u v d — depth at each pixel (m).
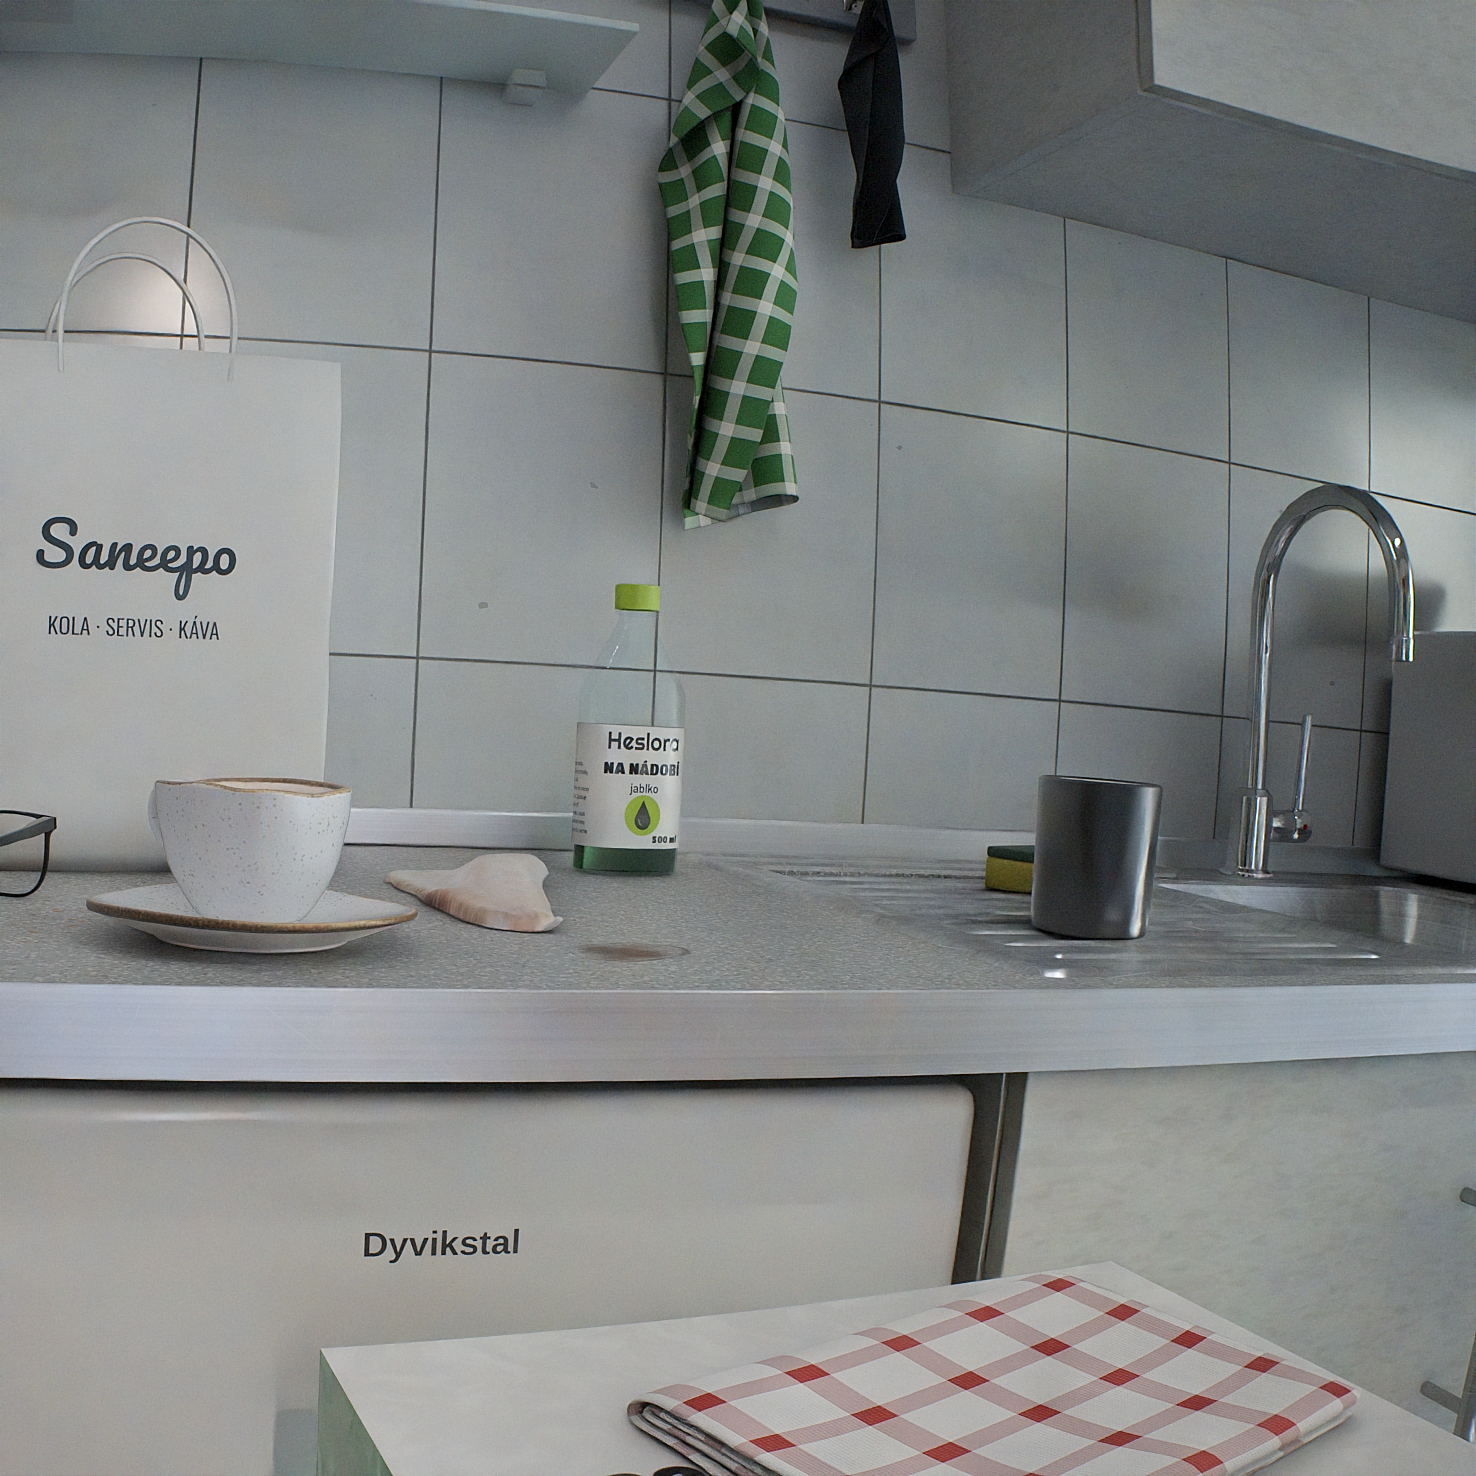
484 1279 0.717
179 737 1.017
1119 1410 0.474
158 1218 0.689
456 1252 0.713
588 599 1.283
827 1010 0.699
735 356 1.194
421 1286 0.713
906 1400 0.492
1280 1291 0.788
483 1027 0.673
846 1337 0.540
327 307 1.219
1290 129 1.011
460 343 1.239
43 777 0.995
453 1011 0.670
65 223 1.176
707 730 1.314
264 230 1.202
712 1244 0.734
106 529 0.984
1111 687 1.374
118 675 0.998
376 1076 0.668
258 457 1.010
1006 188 1.255
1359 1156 0.786
